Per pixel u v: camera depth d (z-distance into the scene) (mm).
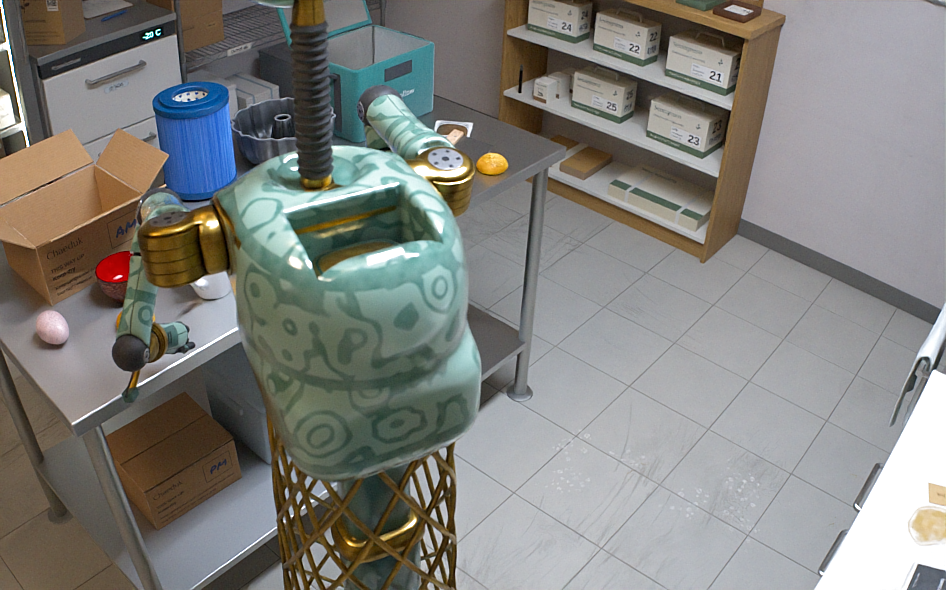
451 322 935
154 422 1975
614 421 2590
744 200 3425
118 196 1716
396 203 993
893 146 2888
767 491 2366
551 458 2457
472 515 2270
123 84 3001
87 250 1567
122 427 1952
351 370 893
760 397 2699
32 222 1659
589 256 3330
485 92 4128
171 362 1435
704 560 2162
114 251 1624
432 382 954
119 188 1695
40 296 1566
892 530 1162
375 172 999
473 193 1957
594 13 3513
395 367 906
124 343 1154
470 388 1006
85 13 3058
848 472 2427
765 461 2465
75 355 1431
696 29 3231
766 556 2171
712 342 2925
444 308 915
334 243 979
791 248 3372
